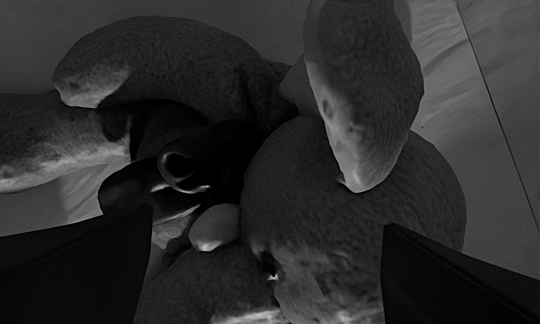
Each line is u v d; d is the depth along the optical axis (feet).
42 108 0.907
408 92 0.494
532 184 1.296
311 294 0.545
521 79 1.214
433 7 1.121
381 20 0.456
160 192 0.804
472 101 1.202
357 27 0.434
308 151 0.559
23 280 0.187
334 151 0.460
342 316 0.542
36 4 0.969
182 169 0.720
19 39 0.980
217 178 0.746
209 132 0.695
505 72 1.198
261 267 0.575
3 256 0.200
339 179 0.512
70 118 0.895
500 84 1.202
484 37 1.162
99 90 0.821
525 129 1.252
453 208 0.593
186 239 0.844
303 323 0.572
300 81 0.627
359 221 0.519
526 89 1.224
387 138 0.464
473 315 0.217
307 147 0.562
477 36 1.157
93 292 0.257
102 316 0.272
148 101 0.912
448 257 0.262
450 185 0.599
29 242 0.225
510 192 1.291
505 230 1.323
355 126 0.426
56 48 0.997
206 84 0.774
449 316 0.241
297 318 0.573
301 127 0.588
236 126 0.701
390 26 0.470
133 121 0.911
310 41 0.442
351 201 0.519
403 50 0.492
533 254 1.359
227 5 1.038
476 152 1.243
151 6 1.011
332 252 0.524
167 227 0.852
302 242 0.531
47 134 0.902
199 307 0.609
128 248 0.306
